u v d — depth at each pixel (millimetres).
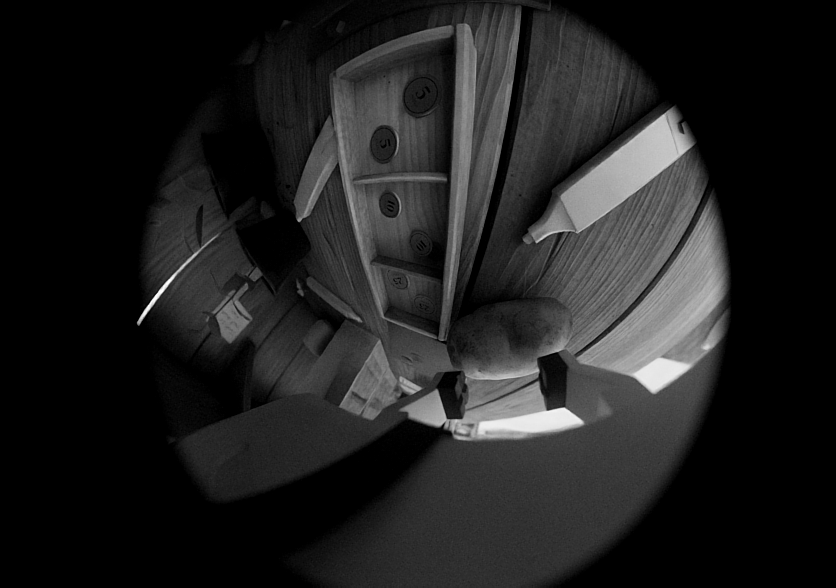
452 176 55
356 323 275
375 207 95
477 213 80
